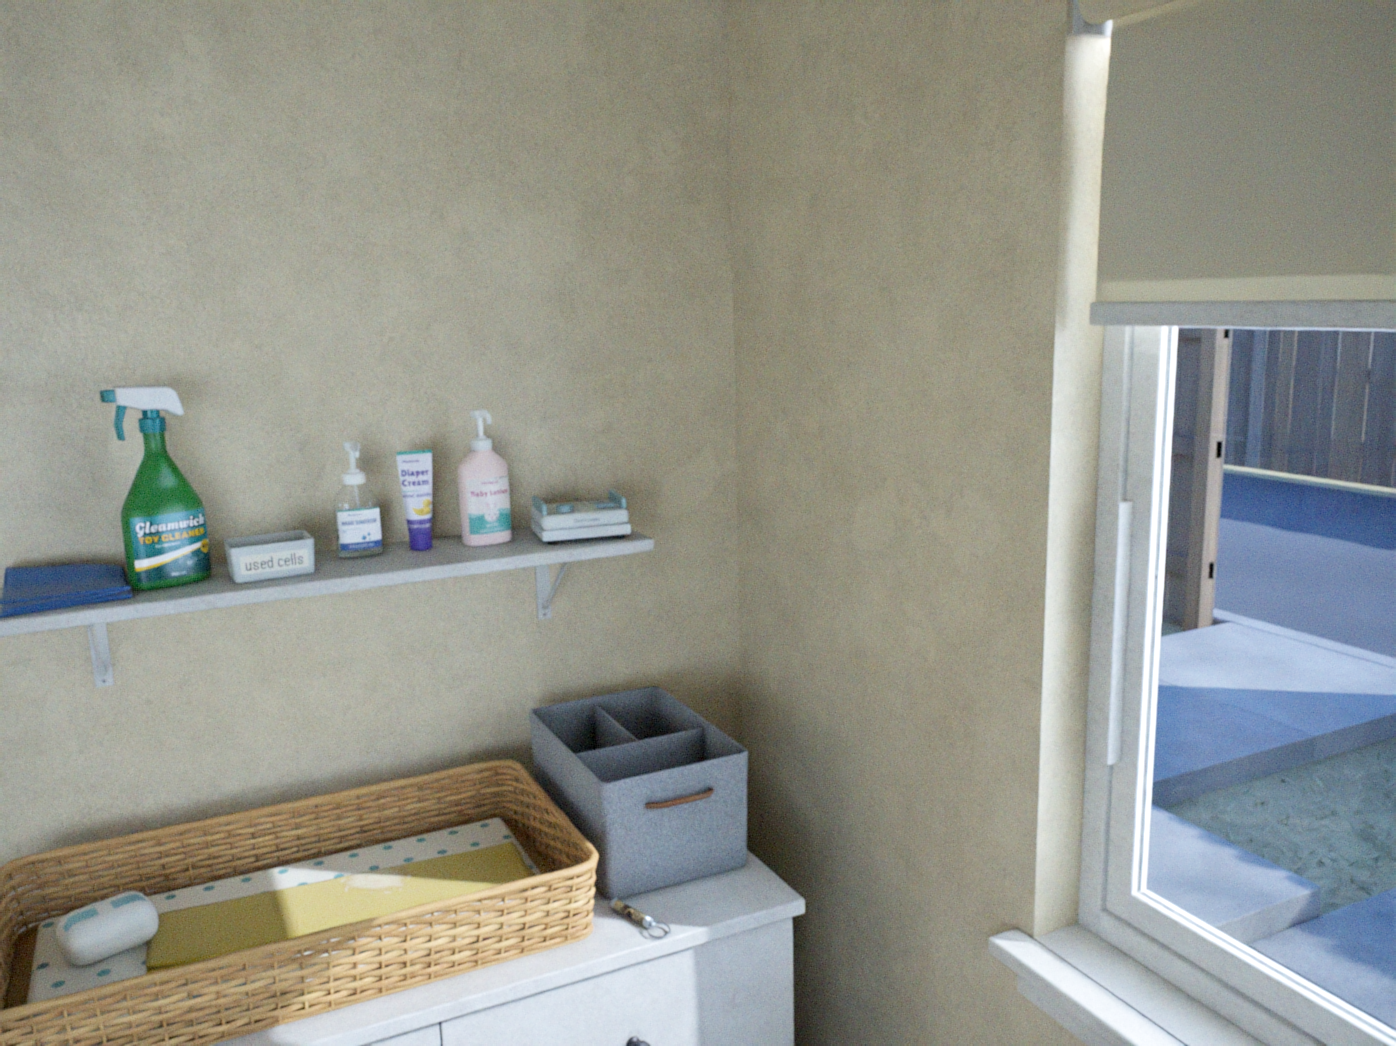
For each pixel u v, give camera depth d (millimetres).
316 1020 1343
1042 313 1300
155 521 1504
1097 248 1291
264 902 1542
